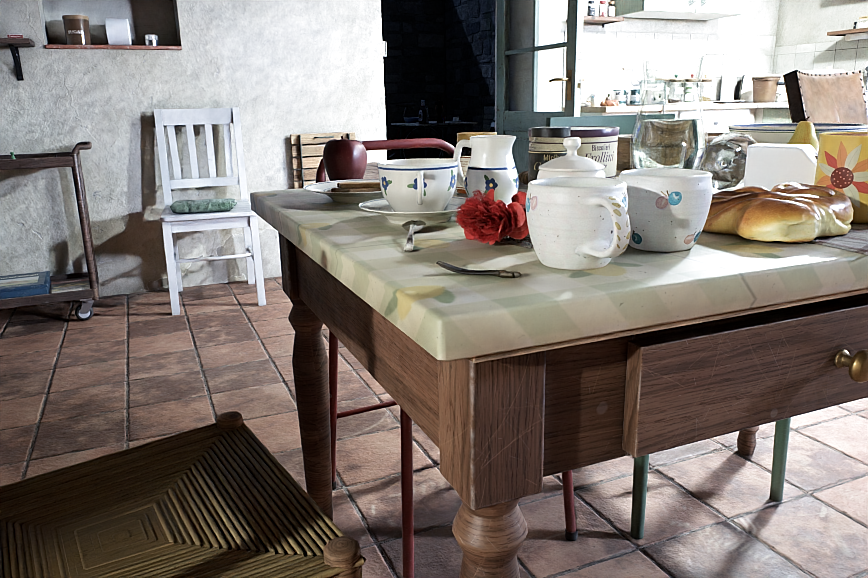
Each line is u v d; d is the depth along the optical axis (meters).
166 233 3.089
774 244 0.703
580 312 0.532
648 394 0.613
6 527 0.822
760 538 1.482
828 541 1.466
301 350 1.259
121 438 1.996
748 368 0.656
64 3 3.387
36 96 3.217
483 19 8.745
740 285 0.593
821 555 1.422
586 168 0.802
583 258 0.603
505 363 0.552
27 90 3.198
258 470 0.923
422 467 1.801
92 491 0.891
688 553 1.436
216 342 2.796
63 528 0.818
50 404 2.237
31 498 0.874
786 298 0.619
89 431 2.043
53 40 3.404
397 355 0.751
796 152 0.901
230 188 3.655
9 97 3.177
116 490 0.893
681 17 4.431
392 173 0.845
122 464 0.950
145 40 3.434
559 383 0.597
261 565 0.735
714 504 1.608
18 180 3.266
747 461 1.796
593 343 0.602
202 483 0.904
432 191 0.846
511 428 0.569
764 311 0.677
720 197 0.767
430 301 0.526
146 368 2.531
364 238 0.781
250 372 2.473
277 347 2.722
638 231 0.677
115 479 0.915
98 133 3.353
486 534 0.598
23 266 3.358
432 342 0.500
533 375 0.566
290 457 1.866
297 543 0.769
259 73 3.579
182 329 2.972
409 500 1.282
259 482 0.898
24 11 3.124
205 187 3.603
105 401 2.250
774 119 4.299
